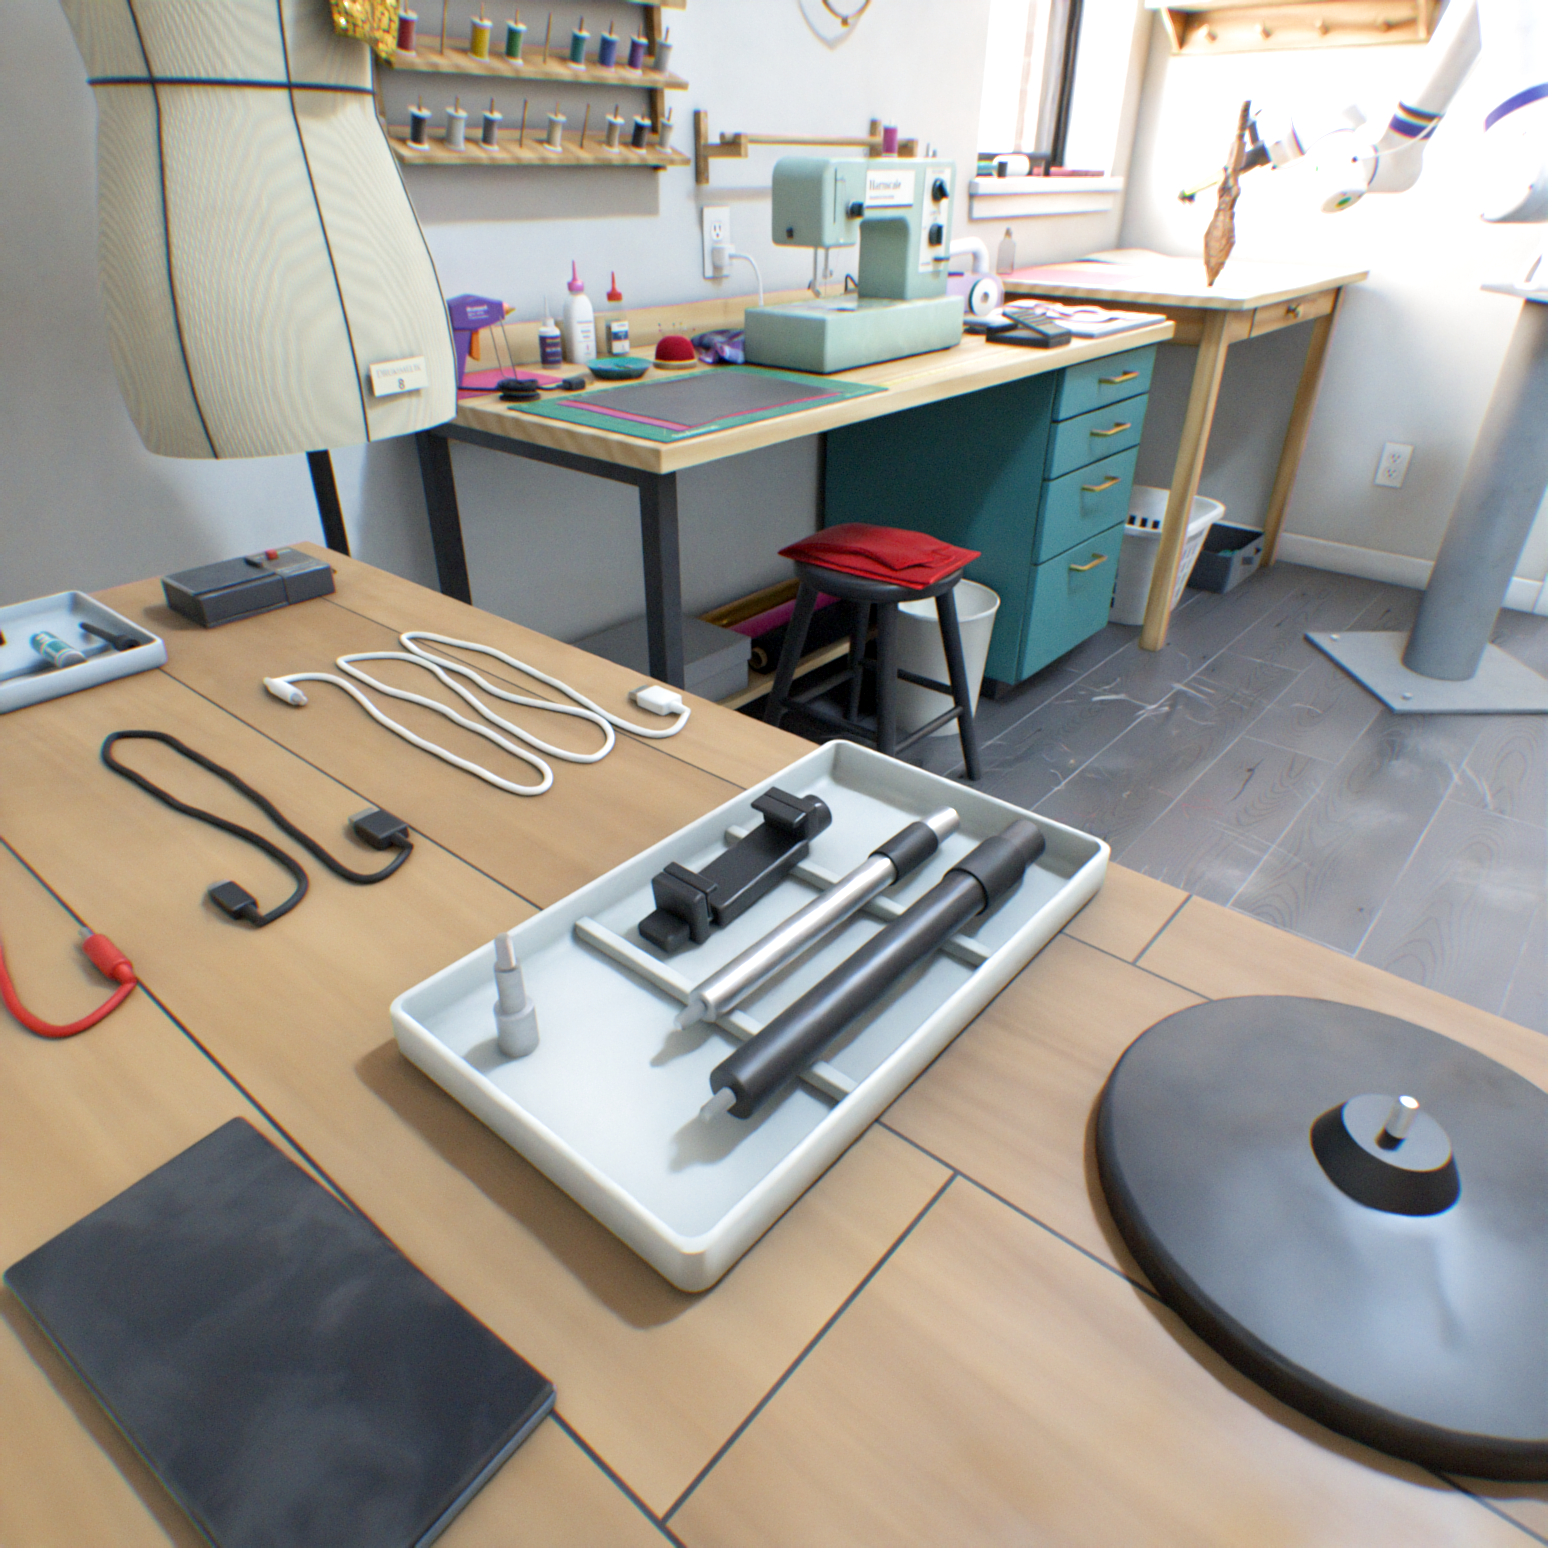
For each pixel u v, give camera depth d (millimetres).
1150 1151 318
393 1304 280
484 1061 361
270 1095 352
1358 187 2302
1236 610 2813
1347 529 3027
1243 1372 272
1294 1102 330
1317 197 2354
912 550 1767
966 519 2180
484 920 434
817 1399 267
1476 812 1938
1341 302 2769
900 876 434
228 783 529
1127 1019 386
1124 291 2261
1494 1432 248
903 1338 281
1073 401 1987
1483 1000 1501
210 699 611
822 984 359
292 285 985
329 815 503
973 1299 290
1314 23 2564
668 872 416
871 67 2090
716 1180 319
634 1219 290
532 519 1828
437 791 523
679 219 1853
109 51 884
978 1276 296
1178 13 2752
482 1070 357
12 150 1134
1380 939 1618
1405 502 2906
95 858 471
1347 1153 302
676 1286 289
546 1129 313
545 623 1930
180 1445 249
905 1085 351
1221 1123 324
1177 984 402
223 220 941
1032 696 2352
